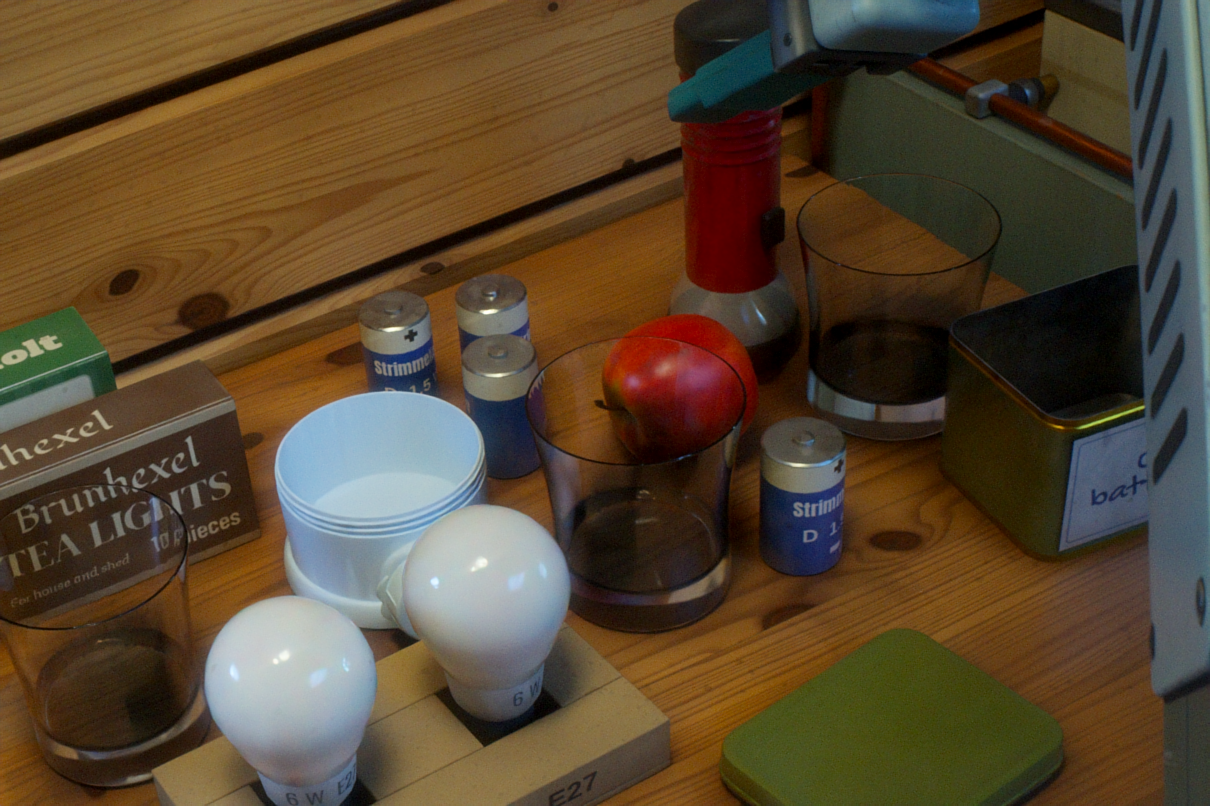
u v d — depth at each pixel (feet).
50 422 2.627
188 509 2.663
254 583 2.662
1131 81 0.662
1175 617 0.563
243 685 2.022
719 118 2.295
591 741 2.189
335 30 2.995
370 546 2.456
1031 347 2.531
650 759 2.218
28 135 2.882
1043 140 2.900
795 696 2.218
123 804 2.362
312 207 3.081
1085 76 3.289
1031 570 2.389
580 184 3.290
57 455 2.559
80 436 2.585
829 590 2.433
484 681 2.155
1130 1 0.651
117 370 3.142
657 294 3.059
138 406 2.618
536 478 2.734
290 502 2.504
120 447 2.565
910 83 3.121
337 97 2.993
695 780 2.218
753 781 2.129
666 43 3.190
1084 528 2.365
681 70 2.641
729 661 2.365
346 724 2.030
